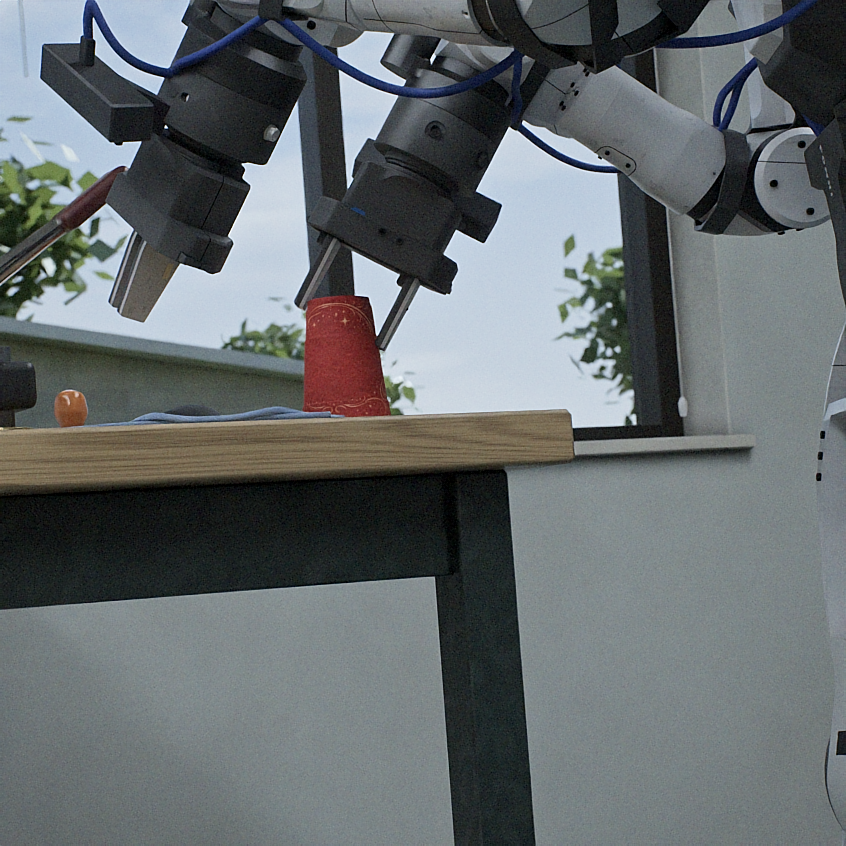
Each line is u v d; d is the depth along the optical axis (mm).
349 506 1554
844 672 1549
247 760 3174
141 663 3116
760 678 3581
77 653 3076
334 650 3250
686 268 3685
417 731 3299
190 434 1442
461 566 1578
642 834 3457
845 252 1564
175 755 3127
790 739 3596
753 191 1767
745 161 1769
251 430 1461
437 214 1741
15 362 1664
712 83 3640
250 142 1540
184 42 1541
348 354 1733
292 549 1532
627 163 1787
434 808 3300
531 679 3393
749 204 1768
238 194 1554
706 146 1781
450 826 3309
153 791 3108
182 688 3140
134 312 1594
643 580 3498
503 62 1470
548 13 1360
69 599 1458
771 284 3658
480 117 1735
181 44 1545
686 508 3546
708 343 3638
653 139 1774
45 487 1398
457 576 1582
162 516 1492
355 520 1556
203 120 1527
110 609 3102
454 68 1745
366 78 1477
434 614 3328
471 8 1387
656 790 3475
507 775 1578
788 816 3581
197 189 1537
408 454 1511
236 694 3175
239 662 3182
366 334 1744
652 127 1773
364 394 1732
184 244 1535
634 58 3728
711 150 1782
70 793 3055
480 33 1397
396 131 1739
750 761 3558
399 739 3284
